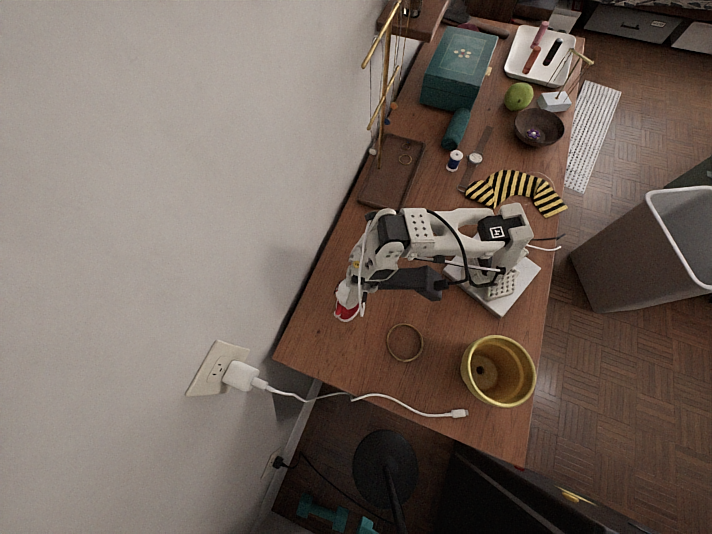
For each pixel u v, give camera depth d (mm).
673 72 2082
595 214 1632
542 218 645
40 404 188
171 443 348
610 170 1750
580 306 1428
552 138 717
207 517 548
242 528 856
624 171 1745
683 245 1211
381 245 324
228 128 263
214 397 412
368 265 347
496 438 482
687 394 1267
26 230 152
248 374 401
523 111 729
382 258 321
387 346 535
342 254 620
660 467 1165
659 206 1182
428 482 1160
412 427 1237
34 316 168
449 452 1199
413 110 785
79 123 158
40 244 159
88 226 179
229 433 511
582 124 1865
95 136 167
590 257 1392
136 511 327
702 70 2084
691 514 1105
